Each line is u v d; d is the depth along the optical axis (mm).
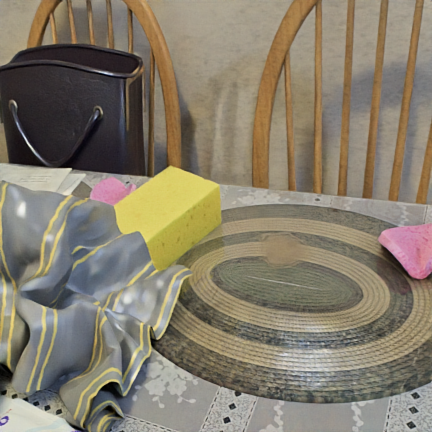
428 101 1123
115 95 1116
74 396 563
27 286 574
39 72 1170
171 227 720
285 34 1016
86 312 599
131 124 1152
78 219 652
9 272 641
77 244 669
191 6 1249
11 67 1196
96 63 1235
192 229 749
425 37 1075
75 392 564
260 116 1089
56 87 1158
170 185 788
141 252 693
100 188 882
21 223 597
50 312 568
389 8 1080
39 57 1286
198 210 746
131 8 1216
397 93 1142
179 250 743
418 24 906
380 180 1237
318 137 1054
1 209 603
